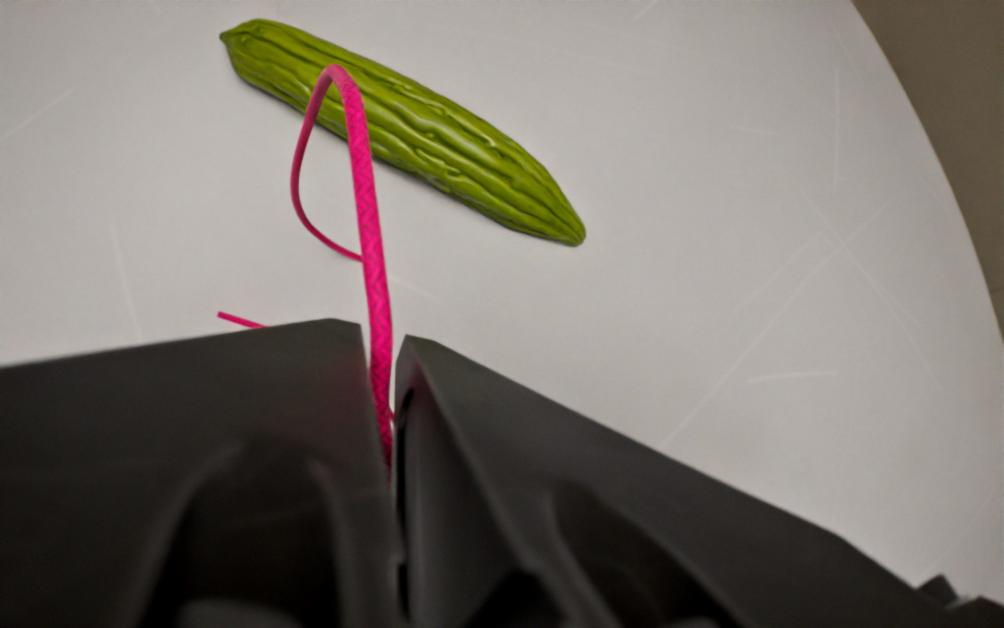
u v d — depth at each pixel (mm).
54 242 186
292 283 214
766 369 271
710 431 253
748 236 289
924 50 854
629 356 249
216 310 203
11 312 174
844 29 392
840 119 349
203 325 200
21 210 183
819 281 299
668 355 255
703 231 279
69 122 197
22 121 190
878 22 928
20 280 178
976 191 852
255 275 210
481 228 243
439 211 239
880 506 278
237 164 218
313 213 223
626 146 278
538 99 269
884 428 291
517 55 273
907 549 278
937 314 335
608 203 266
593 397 240
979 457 322
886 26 914
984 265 876
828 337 291
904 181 359
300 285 215
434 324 227
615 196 268
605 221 263
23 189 185
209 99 220
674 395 252
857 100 365
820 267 302
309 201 224
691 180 285
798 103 336
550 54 279
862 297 309
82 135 198
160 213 204
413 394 64
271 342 51
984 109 777
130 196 201
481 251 241
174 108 214
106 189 198
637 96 289
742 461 255
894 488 284
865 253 320
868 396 292
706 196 286
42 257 183
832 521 264
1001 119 749
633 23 305
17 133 188
